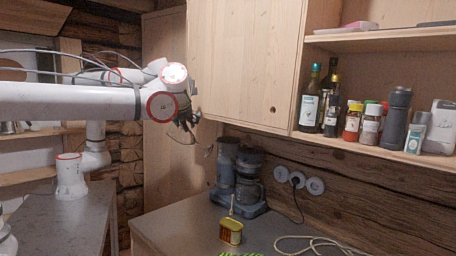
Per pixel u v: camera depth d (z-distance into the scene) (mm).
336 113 776
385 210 973
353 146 736
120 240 2242
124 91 568
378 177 976
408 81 864
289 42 834
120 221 2208
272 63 888
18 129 1542
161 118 605
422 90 841
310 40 789
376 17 905
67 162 1227
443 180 842
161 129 1955
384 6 885
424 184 879
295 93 842
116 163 2096
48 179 1846
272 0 858
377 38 668
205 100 1151
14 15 1433
